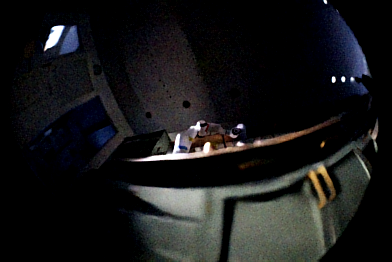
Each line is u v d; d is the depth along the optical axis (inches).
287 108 67.88
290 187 10.15
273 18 35.63
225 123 83.75
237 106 76.26
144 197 17.06
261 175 14.13
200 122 46.86
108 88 82.10
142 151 64.31
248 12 38.82
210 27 50.62
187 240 9.02
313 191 7.05
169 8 44.76
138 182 21.09
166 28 53.86
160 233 10.40
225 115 81.69
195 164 21.42
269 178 13.06
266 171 14.28
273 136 52.22
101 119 107.50
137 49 63.44
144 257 6.53
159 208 14.49
